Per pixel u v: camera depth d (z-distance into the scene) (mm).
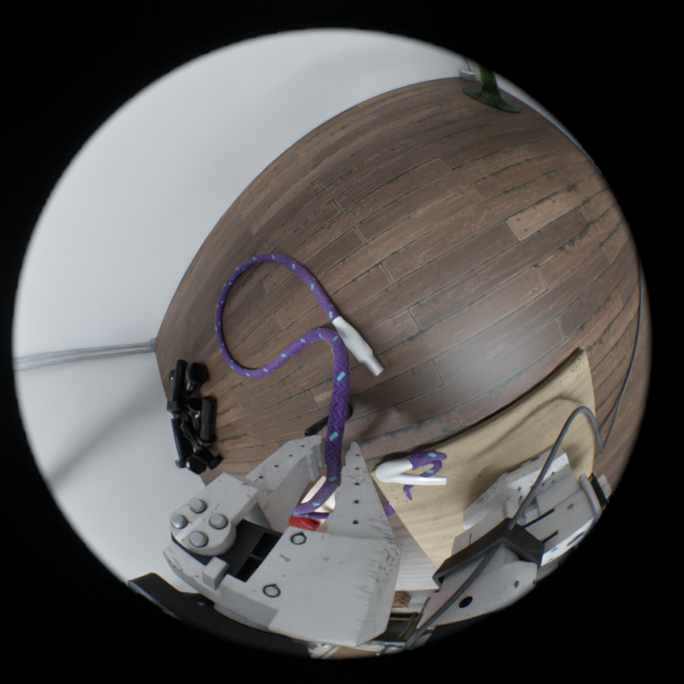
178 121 62
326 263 157
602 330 51
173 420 250
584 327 64
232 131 113
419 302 127
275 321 185
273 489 65
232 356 221
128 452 240
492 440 98
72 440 119
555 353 80
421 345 129
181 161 114
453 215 108
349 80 79
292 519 156
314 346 167
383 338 141
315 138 150
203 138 102
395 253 131
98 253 124
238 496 51
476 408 112
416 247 124
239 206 208
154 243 191
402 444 138
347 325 141
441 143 96
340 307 154
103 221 97
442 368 123
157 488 250
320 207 155
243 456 236
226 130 108
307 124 140
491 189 88
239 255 207
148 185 111
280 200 176
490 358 107
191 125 77
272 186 181
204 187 167
